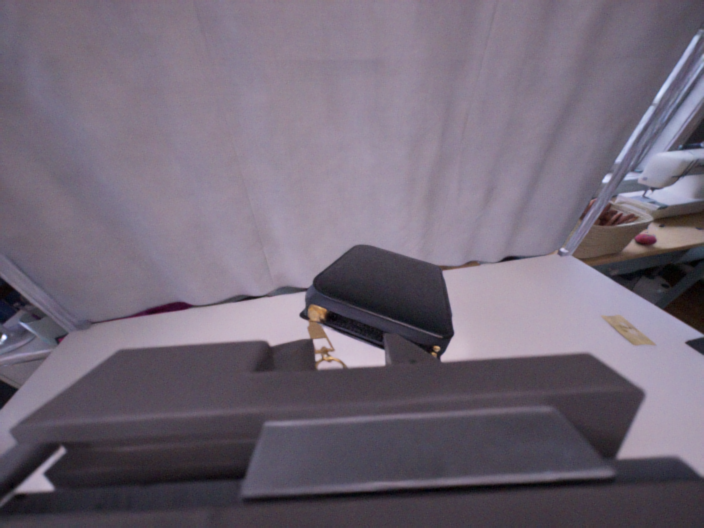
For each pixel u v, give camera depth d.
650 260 1.091
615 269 0.996
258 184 0.485
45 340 0.642
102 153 0.383
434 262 0.721
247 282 0.605
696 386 0.432
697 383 0.436
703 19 0.462
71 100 0.340
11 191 0.395
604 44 0.451
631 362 0.470
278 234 0.558
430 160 0.509
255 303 0.614
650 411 0.401
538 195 0.637
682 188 1.251
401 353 0.078
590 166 0.597
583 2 0.397
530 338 0.518
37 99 0.344
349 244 0.623
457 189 0.578
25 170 0.391
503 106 0.472
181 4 0.321
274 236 0.563
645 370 0.457
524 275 0.686
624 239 0.923
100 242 0.487
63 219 0.443
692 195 1.221
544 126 0.508
